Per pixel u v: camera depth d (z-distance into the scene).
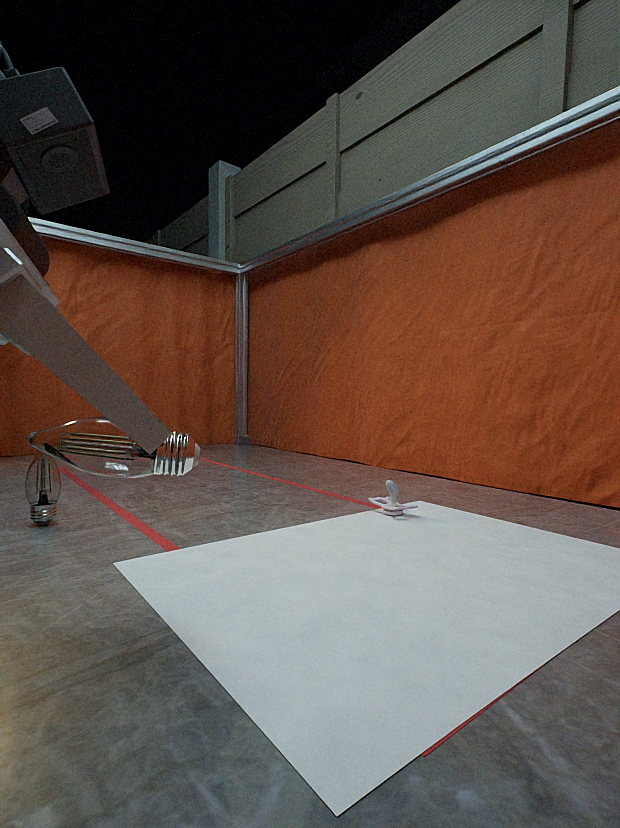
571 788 0.176
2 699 0.222
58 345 0.219
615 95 0.591
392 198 0.888
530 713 0.216
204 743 0.195
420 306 0.897
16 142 0.226
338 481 0.796
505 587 0.357
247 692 0.226
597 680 0.243
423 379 0.893
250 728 0.203
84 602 0.323
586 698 0.228
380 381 0.964
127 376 1.226
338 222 1.014
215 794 0.170
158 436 0.242
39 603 0.322
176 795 0.170
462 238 0.810
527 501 0.663
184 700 0.221
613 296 0.631
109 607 0.316
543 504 0.646
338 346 1.085
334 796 0.169
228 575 0.372
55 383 1.120
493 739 0.200
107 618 0.301
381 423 0.961
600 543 0.474
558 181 0.683
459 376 0.821
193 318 1.329
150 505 0.606
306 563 0.400
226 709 0.215
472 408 0.797
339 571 0.383
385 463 0.955
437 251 0.858
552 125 0.652
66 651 0.262
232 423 1.416
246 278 1.387
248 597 0.332
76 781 0.176
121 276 1.206
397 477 0.845
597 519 0.570
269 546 0.444
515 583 0.365
